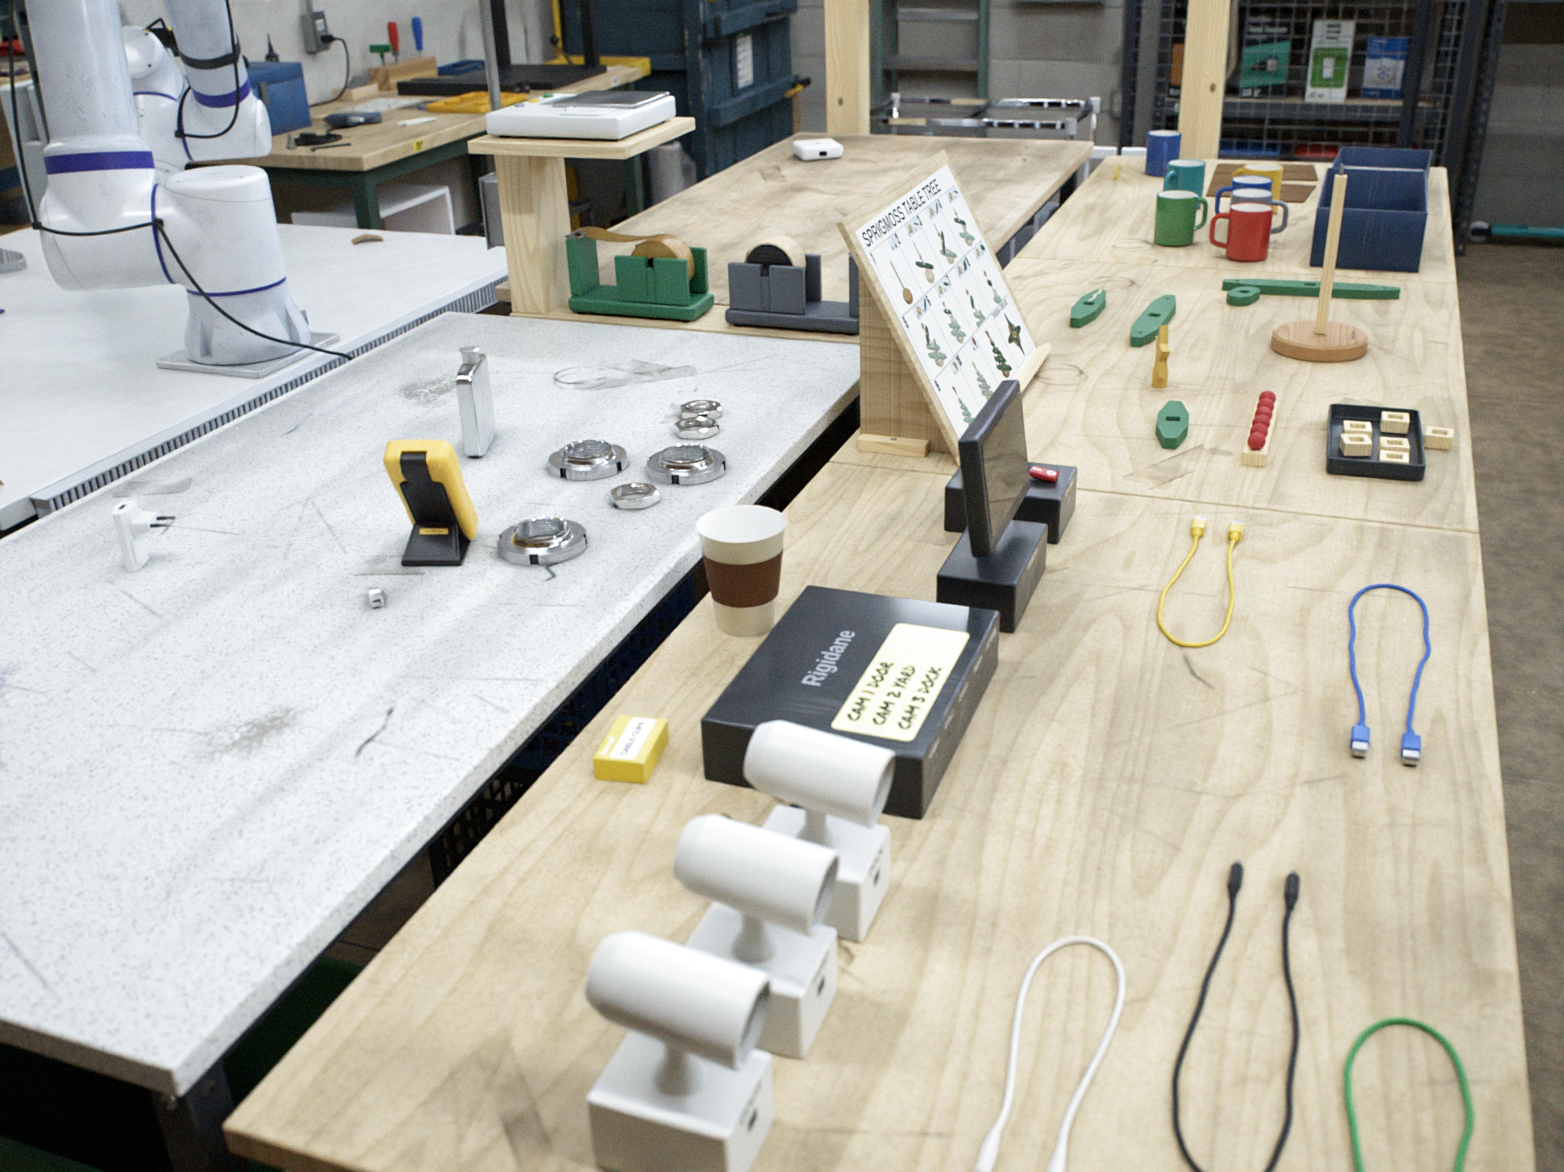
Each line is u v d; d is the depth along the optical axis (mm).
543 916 1090
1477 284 5172
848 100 3790
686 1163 848
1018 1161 873
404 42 4943
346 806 1155
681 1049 824
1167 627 1451
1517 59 5589
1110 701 1331
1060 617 1477
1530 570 3199
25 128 4113
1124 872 1112
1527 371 4345
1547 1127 1839
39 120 4074
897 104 4417
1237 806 1182
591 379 2066
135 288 2884
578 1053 964
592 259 2367
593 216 5526
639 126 2191
